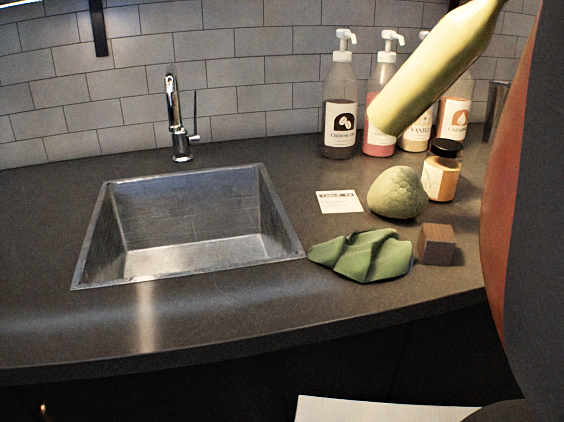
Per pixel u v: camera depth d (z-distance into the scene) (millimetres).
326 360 606
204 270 603
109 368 464
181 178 897
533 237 120
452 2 1006
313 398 476
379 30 1012
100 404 537
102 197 798
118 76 908
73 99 903
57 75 862
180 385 553
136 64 905
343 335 539
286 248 722
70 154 971
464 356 726
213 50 938
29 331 480
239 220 996
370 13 982
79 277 580
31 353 448
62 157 969
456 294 562
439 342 669
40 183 862
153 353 468
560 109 102
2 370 424
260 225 1011
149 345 476
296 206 773
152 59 910
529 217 122
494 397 898
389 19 1002
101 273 702
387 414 453
